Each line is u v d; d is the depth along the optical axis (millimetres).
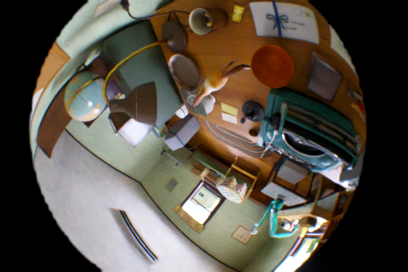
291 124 227
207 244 2312
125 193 2466
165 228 2357
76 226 460
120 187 2503
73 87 325
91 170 1831
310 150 261
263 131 351
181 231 2701
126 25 375
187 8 262
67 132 1644
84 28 117
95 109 465
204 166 3381
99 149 2546
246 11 186
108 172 2558
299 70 213
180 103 870
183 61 488
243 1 163
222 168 2961
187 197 3396
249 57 297
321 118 180
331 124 160
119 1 109
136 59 497
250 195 2792
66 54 136
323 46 109
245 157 2378
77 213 660
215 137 2654
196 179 3753
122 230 1193
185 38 371
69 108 344
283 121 231
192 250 1978
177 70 566
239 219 2600
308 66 184
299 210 937
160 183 3943
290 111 220
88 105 412
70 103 335
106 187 1907
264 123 326
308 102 213
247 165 2584
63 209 444
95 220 885
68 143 1508
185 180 3819
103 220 1036
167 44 426
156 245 1434
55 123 446
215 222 2718
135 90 309
